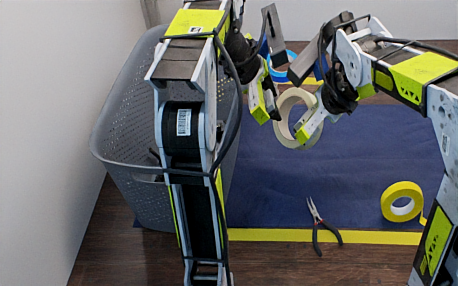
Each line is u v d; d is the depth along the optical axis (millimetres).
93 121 1036
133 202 922
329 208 1029
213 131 554
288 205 1035
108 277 931
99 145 871
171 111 526
